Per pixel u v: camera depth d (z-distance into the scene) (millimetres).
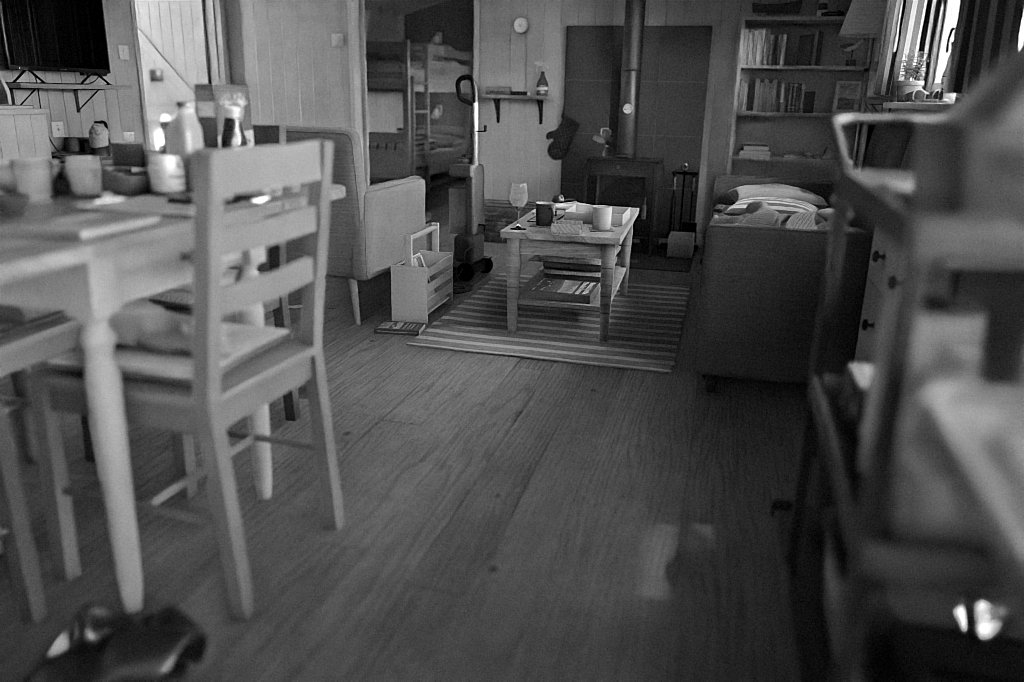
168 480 2129
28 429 2175
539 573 1752
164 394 1483
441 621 1587
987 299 1647
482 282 4441
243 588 1562
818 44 4974
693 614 1624
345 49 5889
